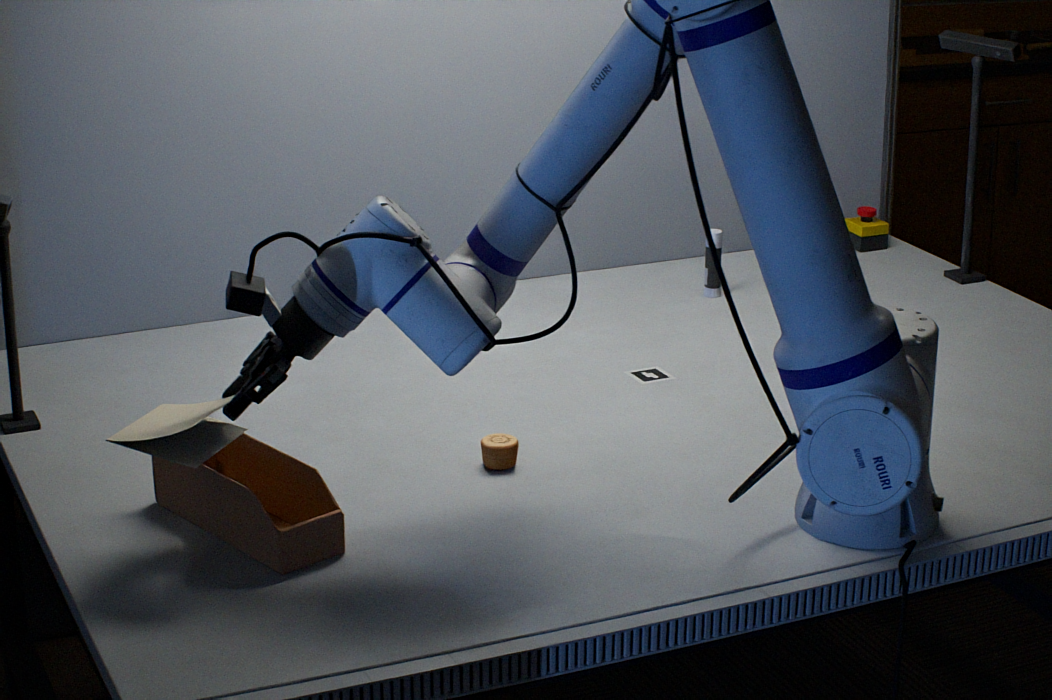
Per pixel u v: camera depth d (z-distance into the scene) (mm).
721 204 3753
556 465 2769
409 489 2683
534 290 3553
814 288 2249
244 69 3260
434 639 2262
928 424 2346
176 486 2570
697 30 2188
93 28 3123
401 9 3348
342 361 3181
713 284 3509
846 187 3868
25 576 4029
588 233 3647
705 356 3215
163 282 3316
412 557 2475
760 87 2191
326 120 3353
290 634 2268
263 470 2587
